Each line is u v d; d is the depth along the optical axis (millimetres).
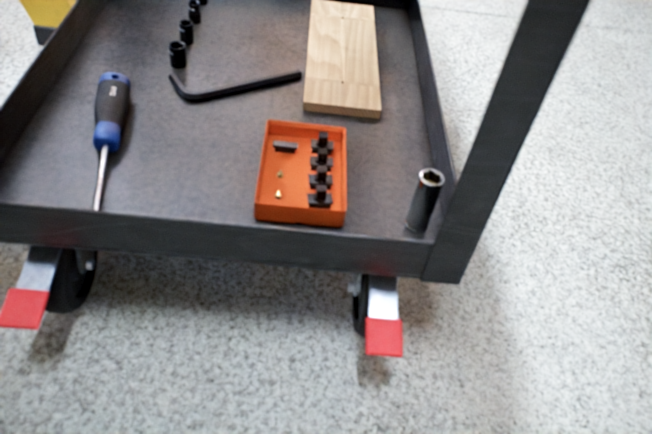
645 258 745
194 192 545
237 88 662
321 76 693
